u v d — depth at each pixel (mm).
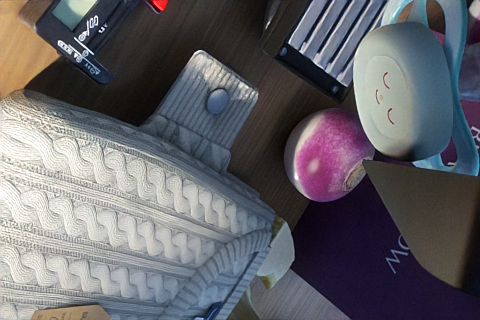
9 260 335
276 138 519
